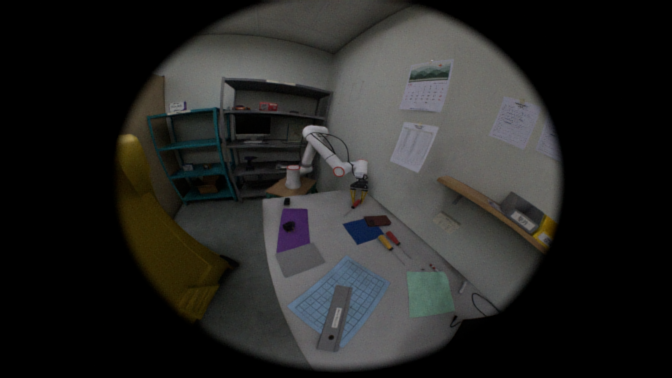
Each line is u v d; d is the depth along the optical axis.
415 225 0.577
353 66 0.796
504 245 0.179
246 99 1.031
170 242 0.200
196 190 1.153
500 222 0.216
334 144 1.312
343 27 0.469
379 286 0.289
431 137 0.459
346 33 0.561
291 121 1.516
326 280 0.297
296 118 1.520
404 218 0.643
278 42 0.659
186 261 0.250
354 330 0.140
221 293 0.395
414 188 0.581
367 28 0.445
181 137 0.804
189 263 0.263
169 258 0.169
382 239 0.484
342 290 0.261
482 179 0.291
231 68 0.664
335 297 0.236
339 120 1.161
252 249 0.879
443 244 0.422
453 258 0.360
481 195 0.265
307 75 1.152
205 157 1.154
